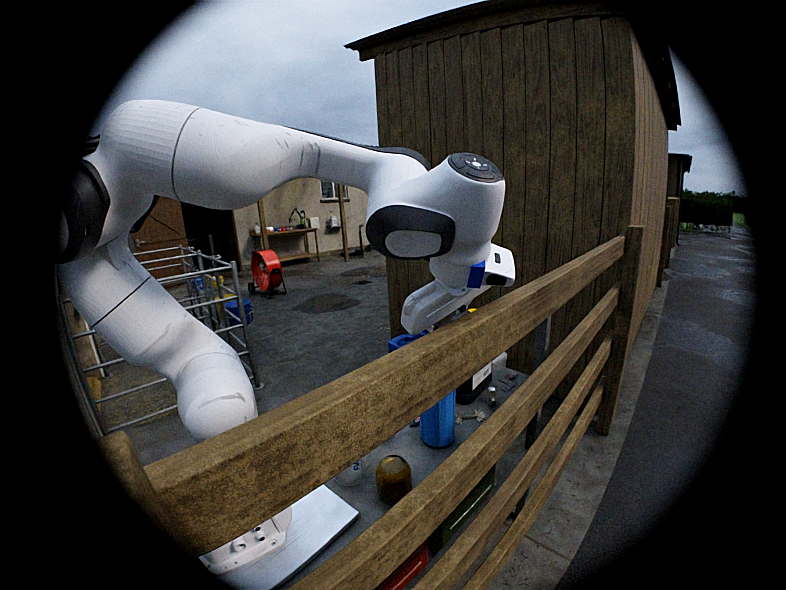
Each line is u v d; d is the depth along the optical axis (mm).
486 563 818
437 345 410
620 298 1518
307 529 550
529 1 1595
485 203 353
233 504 232
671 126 3796
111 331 349
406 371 369
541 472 1500
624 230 1575
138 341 368
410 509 444
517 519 956
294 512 587
